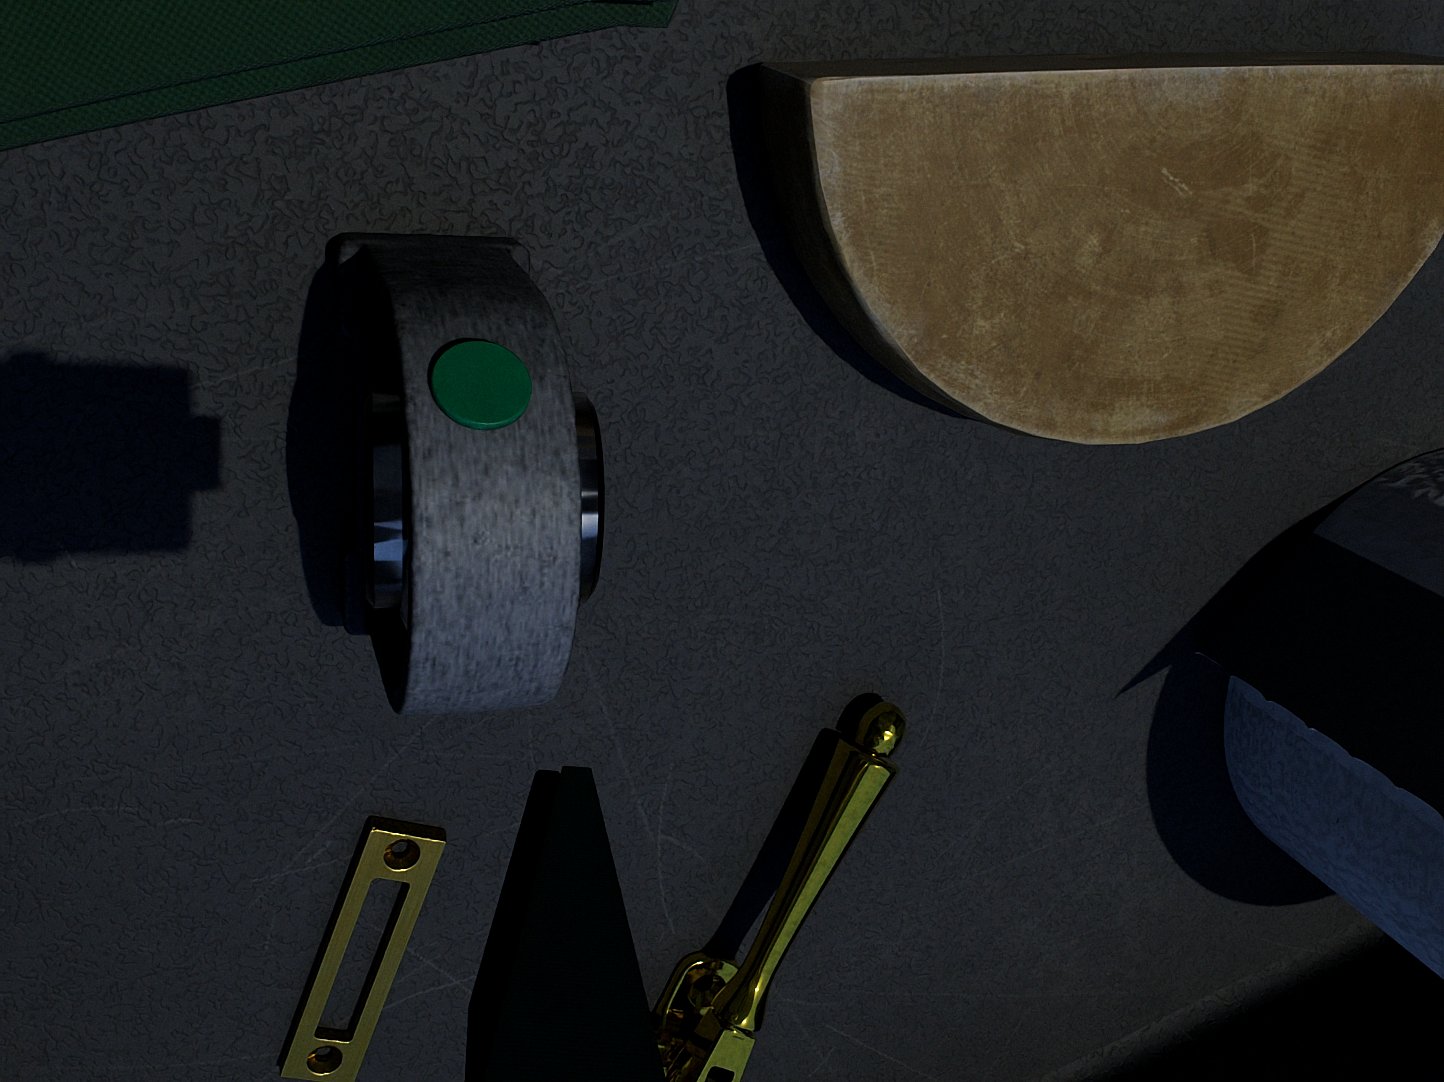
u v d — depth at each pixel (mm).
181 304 237
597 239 255
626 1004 79
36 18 166
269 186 235
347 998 291
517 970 81
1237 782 343
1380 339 316
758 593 289
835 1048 336
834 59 257
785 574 290
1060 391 263
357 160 238
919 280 247
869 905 325
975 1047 350
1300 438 319
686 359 267
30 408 235
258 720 265
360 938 287
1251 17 280
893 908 328
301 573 258
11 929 264
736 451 277
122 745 259
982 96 237
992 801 326
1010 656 314
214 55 173
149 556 249
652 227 257
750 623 291
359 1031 290
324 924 284
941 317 251
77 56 168
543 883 91
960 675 312
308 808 274
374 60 187
